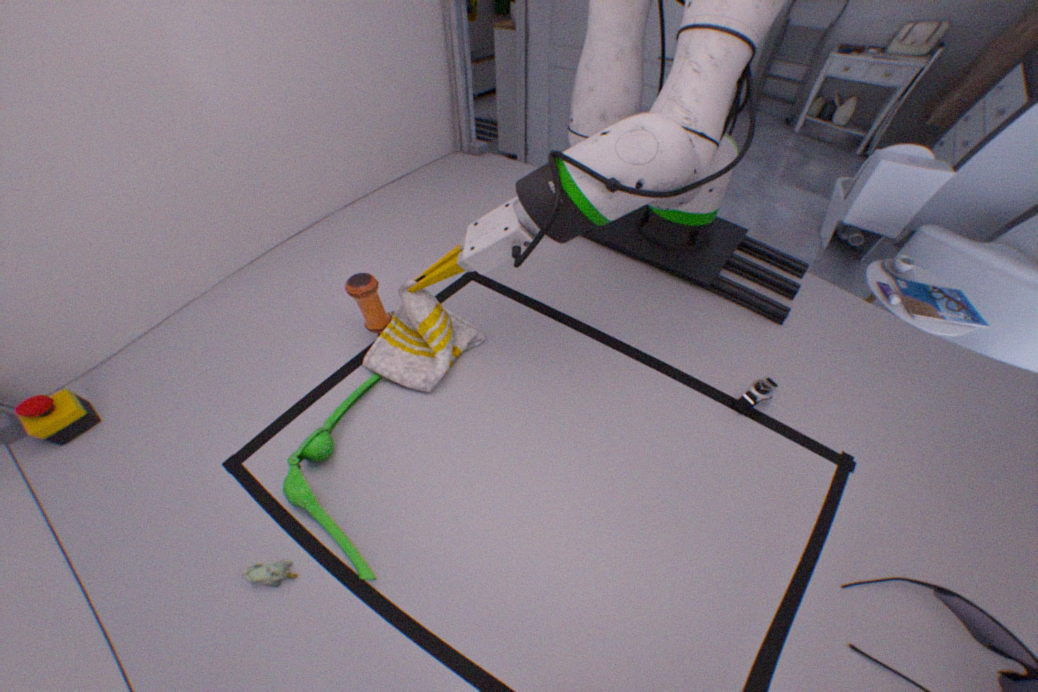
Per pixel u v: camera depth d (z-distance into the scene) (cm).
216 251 79.4
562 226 48.6
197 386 66.8
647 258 81.8
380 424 62.9
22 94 47.1
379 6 73.0
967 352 70.6
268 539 51.0
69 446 58.5
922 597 44.4
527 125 244.2
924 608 43.7
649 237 84.0
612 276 83.0
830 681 39.5
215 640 42.4
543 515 54.3
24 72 46.6
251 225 82.9
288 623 44.1
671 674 40.6
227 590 46.1
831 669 40.1
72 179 53.6
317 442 55.4
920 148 172.3
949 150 222.4
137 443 59.2
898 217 188.4
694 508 54.2
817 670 40.1
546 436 61.8
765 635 42.6
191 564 47.9
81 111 50.8
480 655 42.6
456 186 104.7
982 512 51.0
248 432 61.5
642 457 59.4
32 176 50.7
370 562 49.9
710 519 53.0
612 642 43.4
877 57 285.3
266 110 70.2
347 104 83.0
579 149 44.7
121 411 63.0
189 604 44.7
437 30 86.6
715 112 49.0
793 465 57.4
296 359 70.6
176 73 55.9
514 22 210.3
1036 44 218.3
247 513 53.2
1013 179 186.2
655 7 150.1
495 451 60.3
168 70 55.0
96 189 56.2
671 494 55.7
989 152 184.3
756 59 337.7
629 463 58.9
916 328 74.9
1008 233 170.0
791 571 47.4
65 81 48.7
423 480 57.5
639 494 55.9
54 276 57.7
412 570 49.4
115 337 69.9
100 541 49.3
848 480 55.1
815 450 58.7
